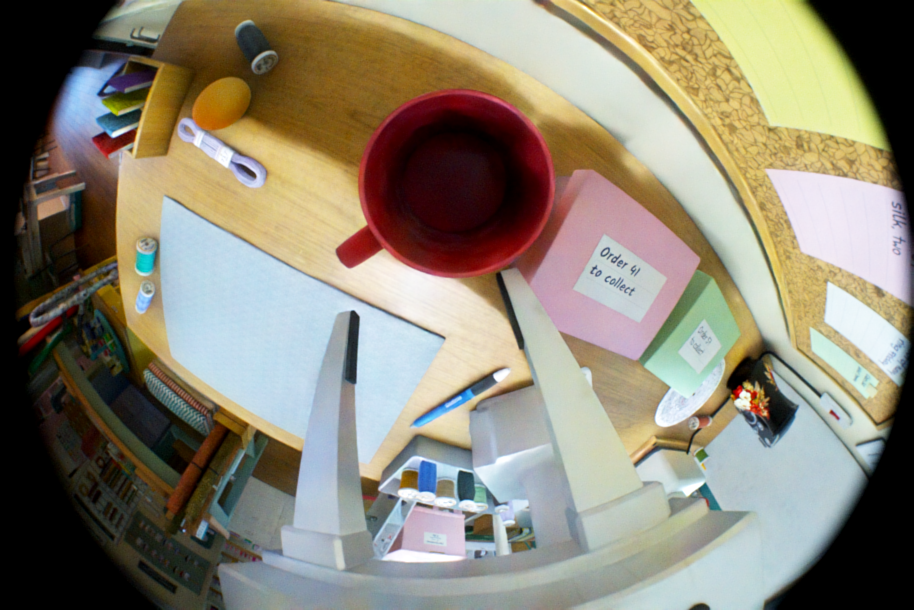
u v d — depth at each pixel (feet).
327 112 0.536
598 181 0.448
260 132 0.532
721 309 0.584
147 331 0.773
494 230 0.540
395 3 0.395
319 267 0.698
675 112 0.334
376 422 0.932
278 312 0.735
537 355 0.259
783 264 0.343
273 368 0.825
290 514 5.923
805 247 0.228
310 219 0.644
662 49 0.194
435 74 0.516
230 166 0.535
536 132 0.308
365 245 0.402
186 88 0.400
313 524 0.169
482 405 0.898
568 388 0.228
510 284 0.330
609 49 0.294
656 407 1.026
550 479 0.628
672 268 0.524
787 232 0.263
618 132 0.573
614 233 0.489
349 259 0.418
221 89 0.363
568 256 0.506
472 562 0.165
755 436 1.097
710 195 0.488
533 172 0.399
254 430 3.555
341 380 0.284
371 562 0.170
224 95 0.375
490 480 0.744
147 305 0.676
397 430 0.971
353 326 0.342
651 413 1.041
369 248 0.405
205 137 0.483
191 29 0.294
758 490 0.786
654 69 0.234
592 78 0.414
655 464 1.052
